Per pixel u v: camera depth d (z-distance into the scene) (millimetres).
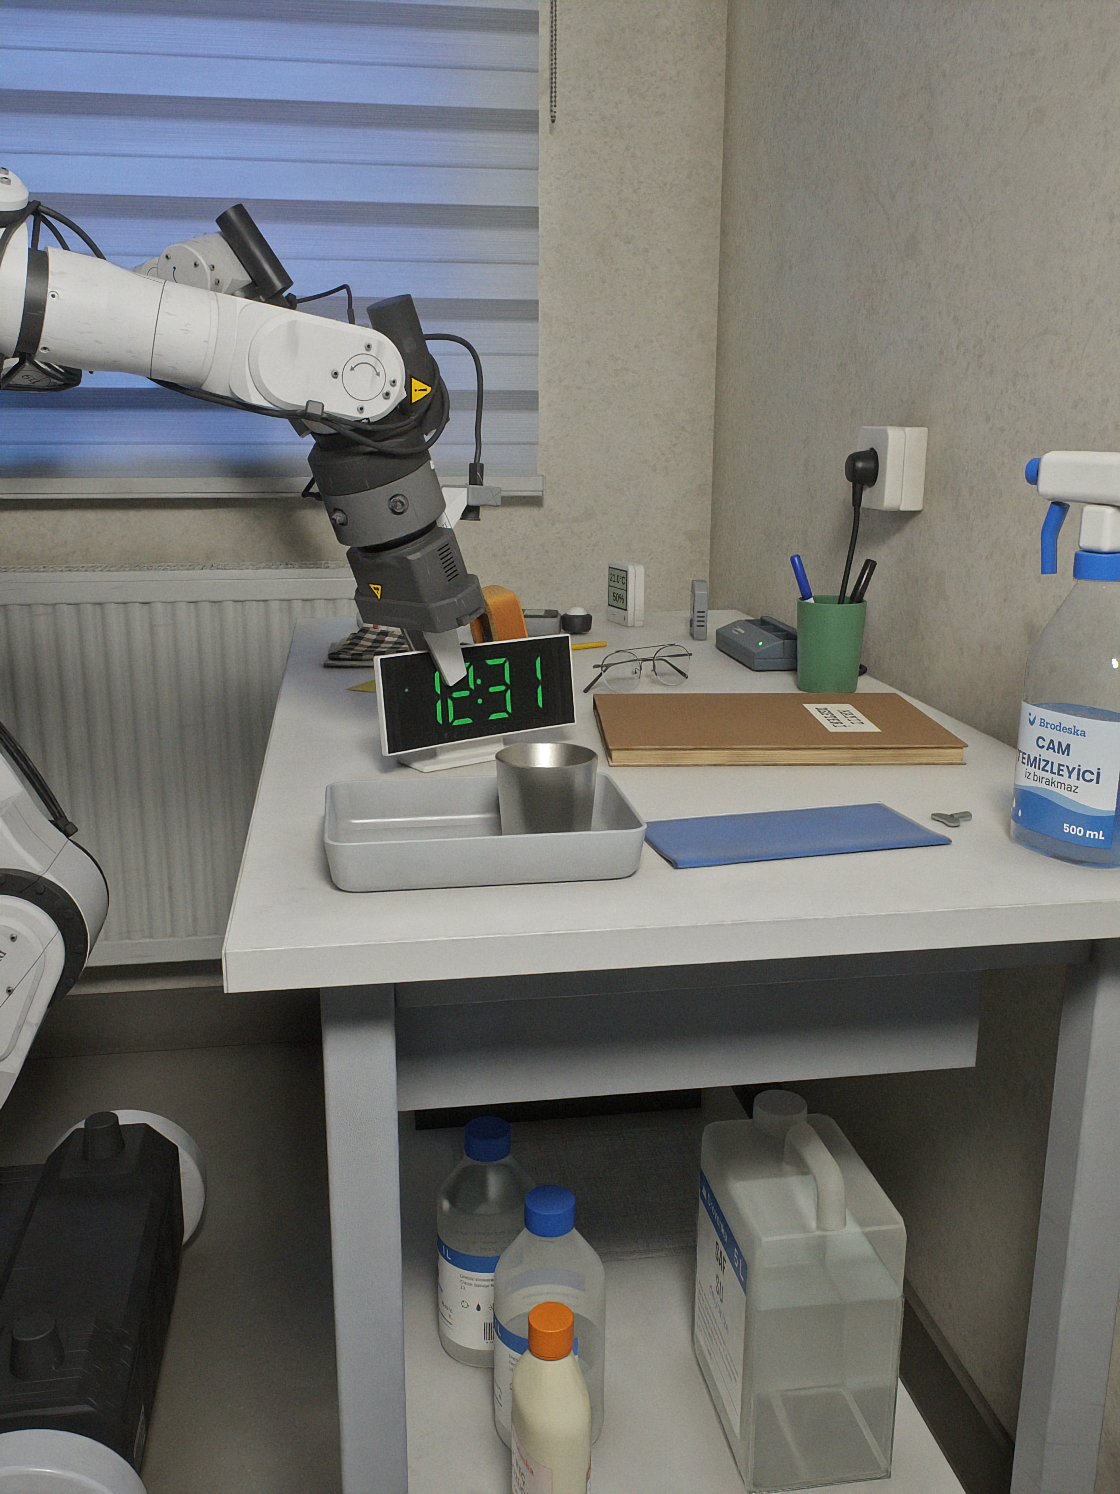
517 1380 982
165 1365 1461
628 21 1933
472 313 1998
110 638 1907
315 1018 2222
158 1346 1361
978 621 1239
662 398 2075
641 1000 888
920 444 1331
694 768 1080
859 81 1473
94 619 1900
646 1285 1336
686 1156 1566
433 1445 1128
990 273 1193
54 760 1936
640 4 1930
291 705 1306
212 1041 2199
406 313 941
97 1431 1136
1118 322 1000
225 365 875
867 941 771
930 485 1330
